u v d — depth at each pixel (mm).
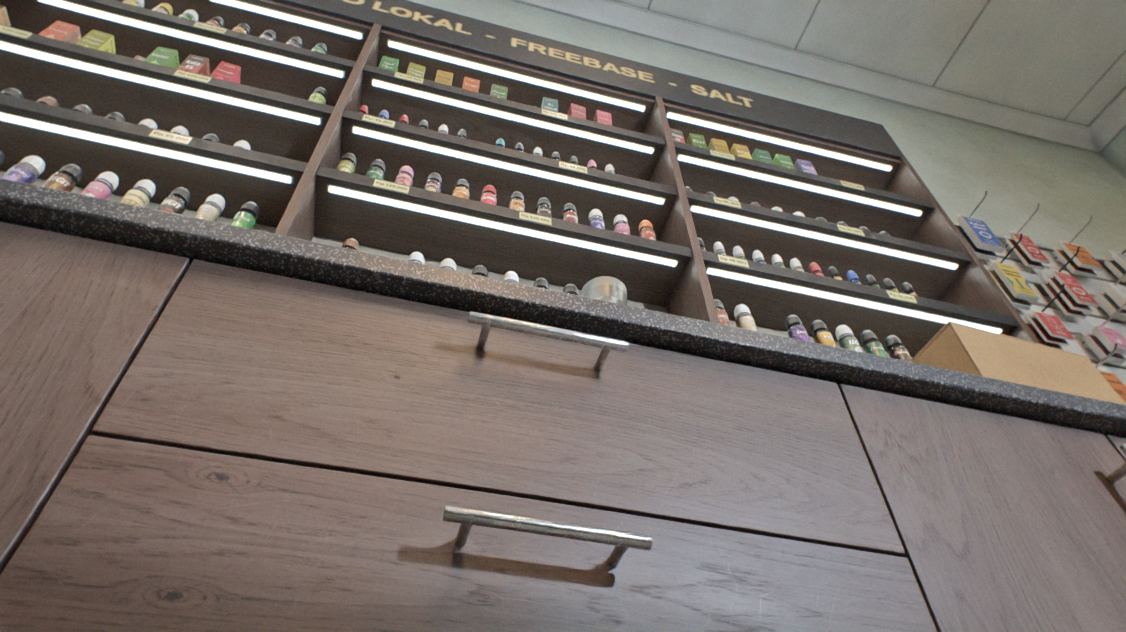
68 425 567
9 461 535
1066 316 1874
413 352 713
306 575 528
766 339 834
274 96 1421
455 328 753
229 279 722
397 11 1856
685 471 691
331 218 1343
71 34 1449
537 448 665
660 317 814
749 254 1668
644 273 1426
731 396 785
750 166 1761
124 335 642
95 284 675
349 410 643
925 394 872
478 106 1651
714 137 1950
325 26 1751
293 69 1605
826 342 1340
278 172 1274
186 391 616
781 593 620
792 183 1784
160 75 1389
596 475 660
